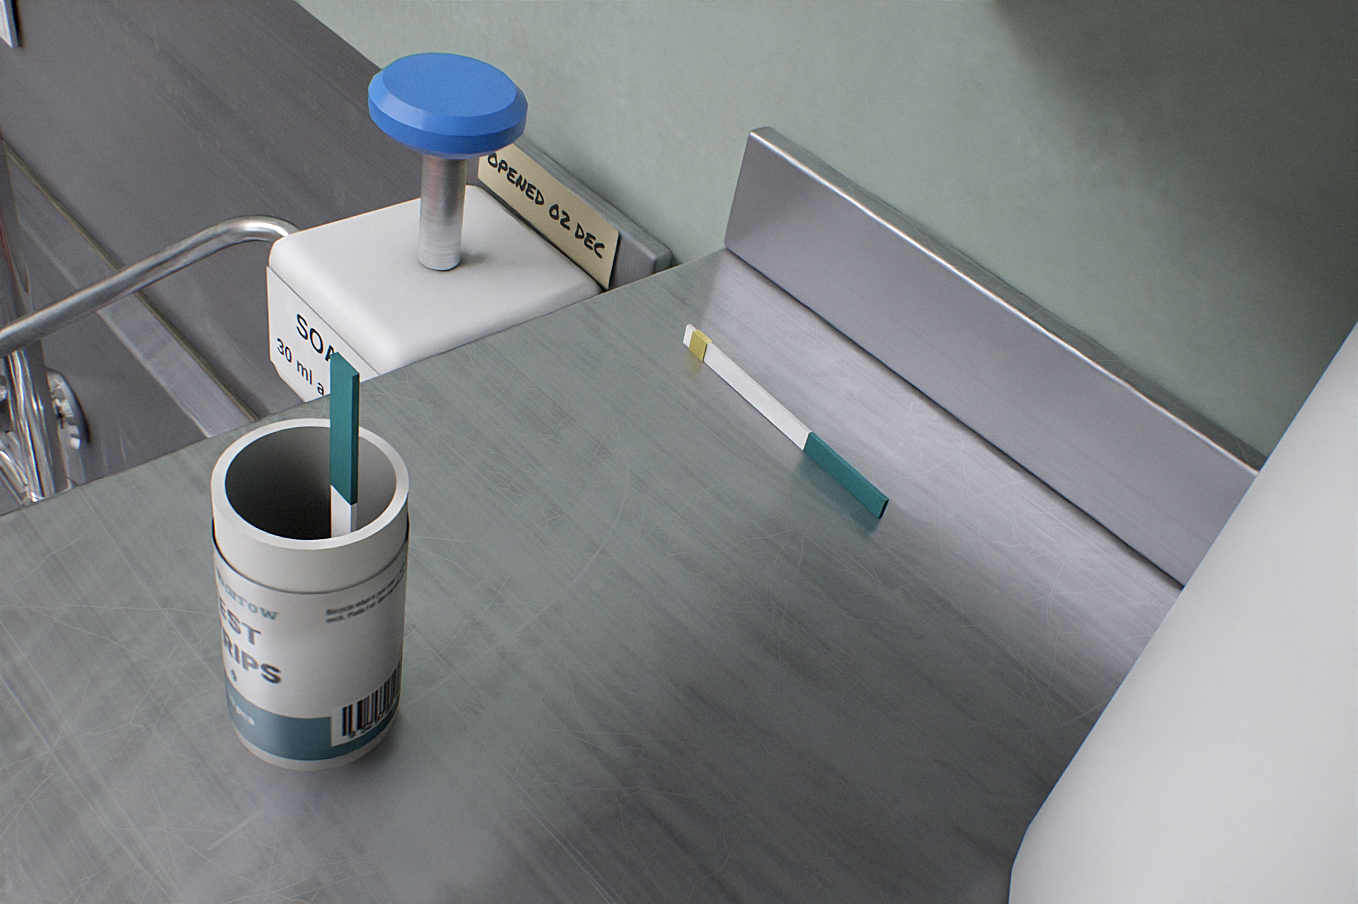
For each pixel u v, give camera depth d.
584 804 0.248
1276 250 0.288
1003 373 0.340
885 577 0.308
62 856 0.221
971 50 0.325
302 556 0.203
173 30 0.652
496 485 0.306
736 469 0.326
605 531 0.302
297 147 0.603
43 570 0.264
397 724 0.253
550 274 0.443
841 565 0.308
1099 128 0.308
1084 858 0.214
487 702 0.261
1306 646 0.164
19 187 0.874
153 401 0.781
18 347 0.447
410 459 0.307
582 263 0.453
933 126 0.342
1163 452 0.314
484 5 0.462
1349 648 0.158
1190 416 0.309
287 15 0.565
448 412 0.322
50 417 0.776
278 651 0.218
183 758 0.239
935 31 0.331
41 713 0.241
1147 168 0.303
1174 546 0.321
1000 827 0.262
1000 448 0.350
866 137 0.359
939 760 0.271
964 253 0.350
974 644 0.297
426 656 0.266
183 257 0.471
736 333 0.369
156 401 0.777
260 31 0.587
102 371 0.833
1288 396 0.298
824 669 0.284
